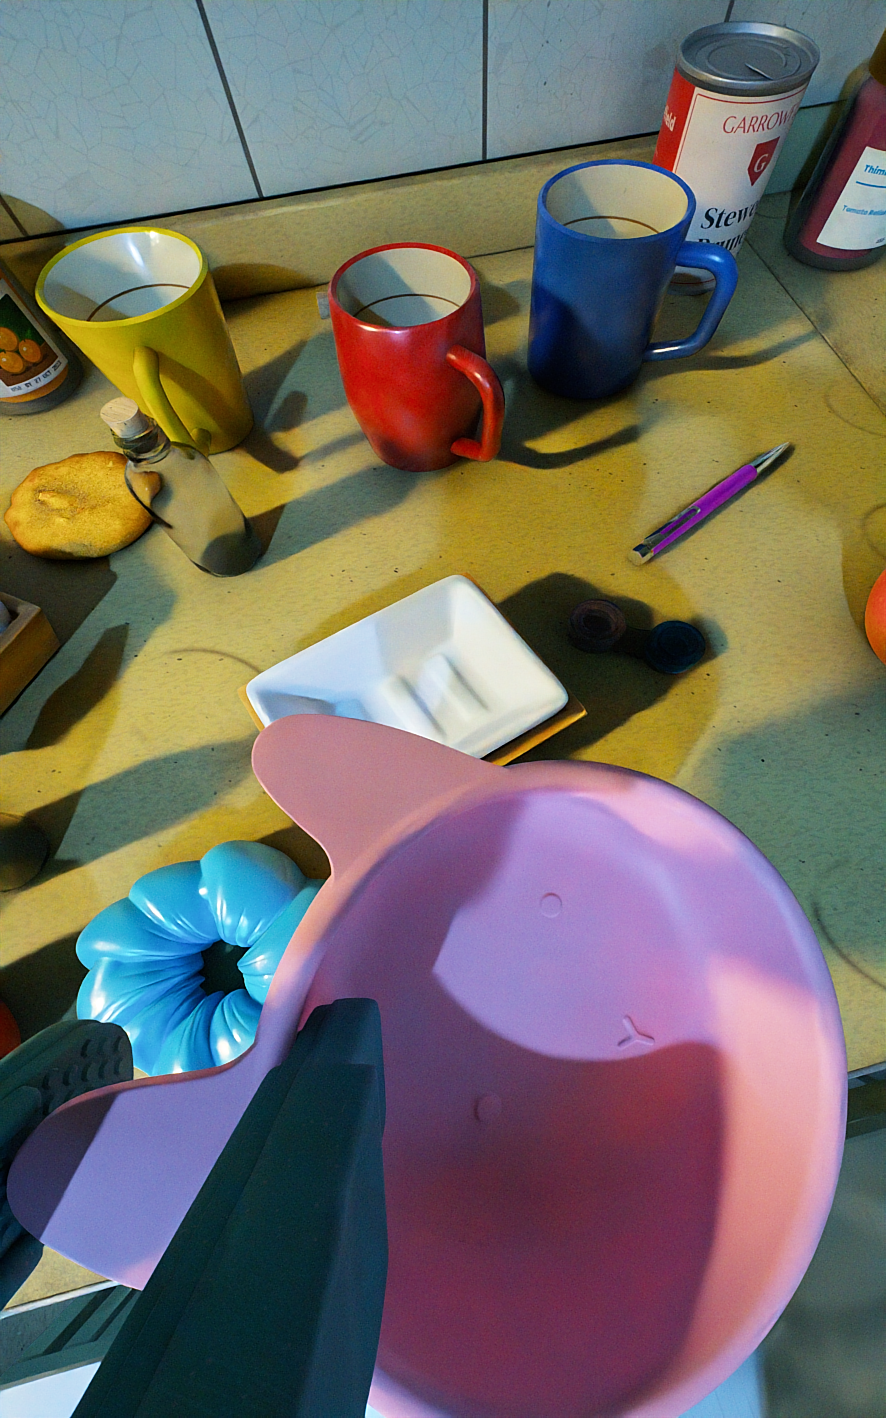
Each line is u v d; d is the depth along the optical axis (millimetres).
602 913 138
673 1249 107
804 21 331
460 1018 122
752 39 302
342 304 264
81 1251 71
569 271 275
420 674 253
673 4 311
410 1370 78
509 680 238
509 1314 97
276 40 289
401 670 253
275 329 379
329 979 114
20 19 264
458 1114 116
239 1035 187
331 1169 56
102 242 272
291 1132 61
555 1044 126
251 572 304
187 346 267
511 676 235
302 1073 73
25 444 345
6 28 266
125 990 196
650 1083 130
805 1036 115
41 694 279
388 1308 86
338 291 255
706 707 266
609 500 315
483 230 385
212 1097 79
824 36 339
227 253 363
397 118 329
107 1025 95
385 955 121
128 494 310
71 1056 86
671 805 116
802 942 116
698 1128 125
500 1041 123
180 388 284
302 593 297
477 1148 116
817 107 378
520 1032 125
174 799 257
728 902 130
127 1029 195
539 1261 108
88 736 270
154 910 206
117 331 247
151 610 296
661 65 334
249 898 207
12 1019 208
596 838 142
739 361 354
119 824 253
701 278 370
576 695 271
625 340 306
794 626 282
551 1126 121
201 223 345
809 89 363
